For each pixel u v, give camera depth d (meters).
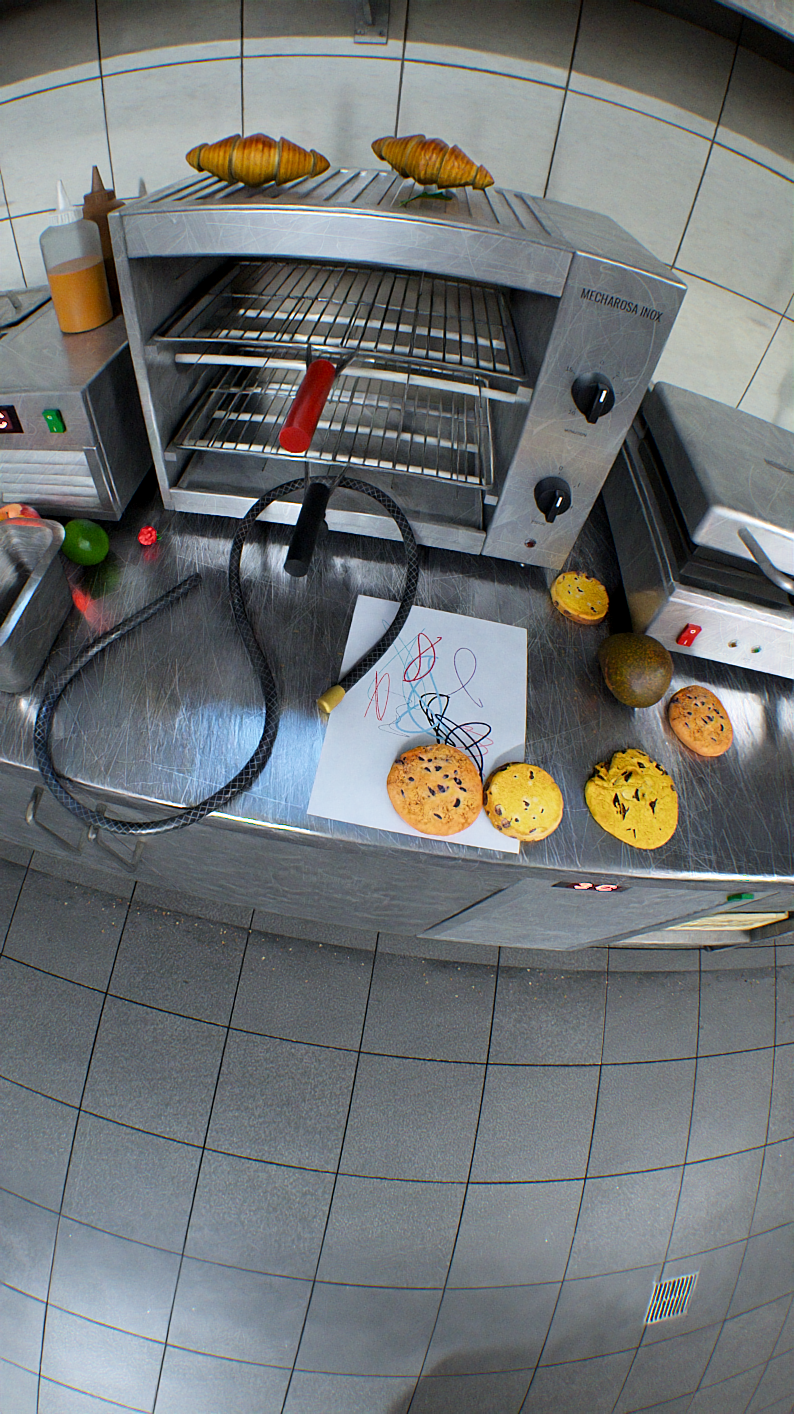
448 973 1.154
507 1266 0.744
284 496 0.619
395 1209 0.845
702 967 1.135
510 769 0.478
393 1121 0.965
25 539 0.520
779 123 0.301
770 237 0.441
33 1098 0.923
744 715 0.534
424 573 0.618
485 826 0.462
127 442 0.593
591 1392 0.453
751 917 0.876
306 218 0.334
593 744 0.510
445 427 0.716
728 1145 0.852
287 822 0.460
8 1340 0.503
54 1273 0.668
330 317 0.591
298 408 0.360
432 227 0.326
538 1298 0.680
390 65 0.398
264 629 0.566
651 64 0.311
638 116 0.378
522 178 0.497
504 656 0.560
